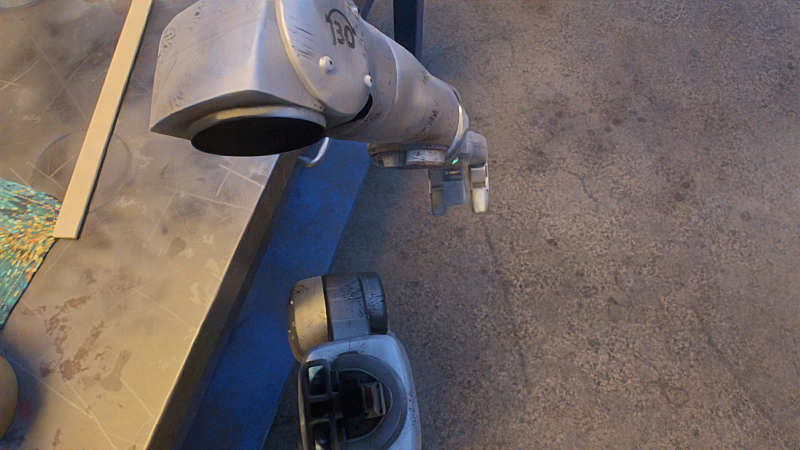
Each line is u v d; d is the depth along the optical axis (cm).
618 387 122.8
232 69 18.4
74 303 38.4
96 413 35.6
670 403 121.6
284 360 103.1
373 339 50.9
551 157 144.9
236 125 20.6
